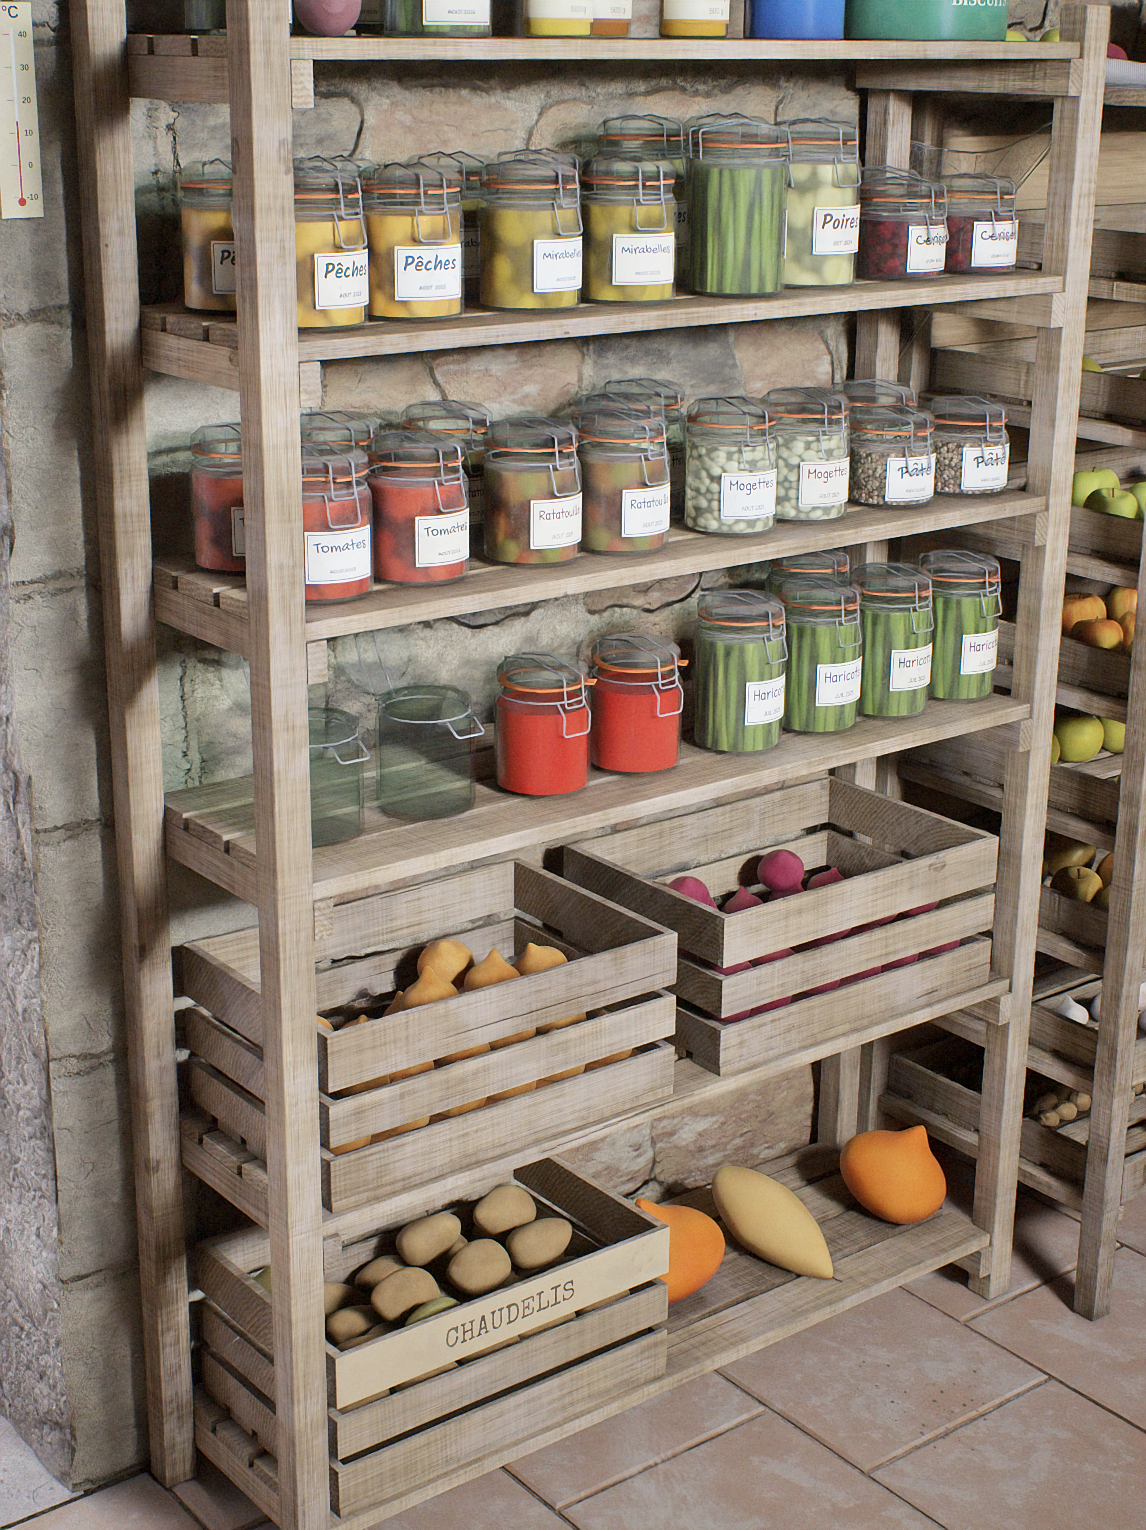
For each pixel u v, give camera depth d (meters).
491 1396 2.547
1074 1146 3.016
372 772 2.512
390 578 2.238
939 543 3.081
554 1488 2.646
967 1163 3.425
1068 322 2.646
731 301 2.355
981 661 2.773
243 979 2.387
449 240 2.153
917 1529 2.581
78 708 2.371
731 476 2.444
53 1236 2.543
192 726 2.469
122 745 2.364
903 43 2.383
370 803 2.414
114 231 2.203
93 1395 2.607
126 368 2.247
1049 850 3.127
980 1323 2.994
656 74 2.649
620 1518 2.595
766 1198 2.930
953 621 2.756
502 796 2.435
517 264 2.218
